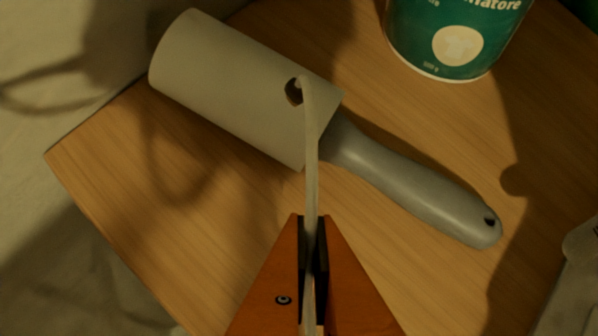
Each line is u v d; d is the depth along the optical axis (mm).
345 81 345
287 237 141
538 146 333
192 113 323
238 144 315
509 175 320
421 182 280
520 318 274
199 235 286
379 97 341
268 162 311
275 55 280
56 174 297
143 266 274
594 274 277
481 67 338
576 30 398
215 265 278
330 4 379
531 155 329
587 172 327
